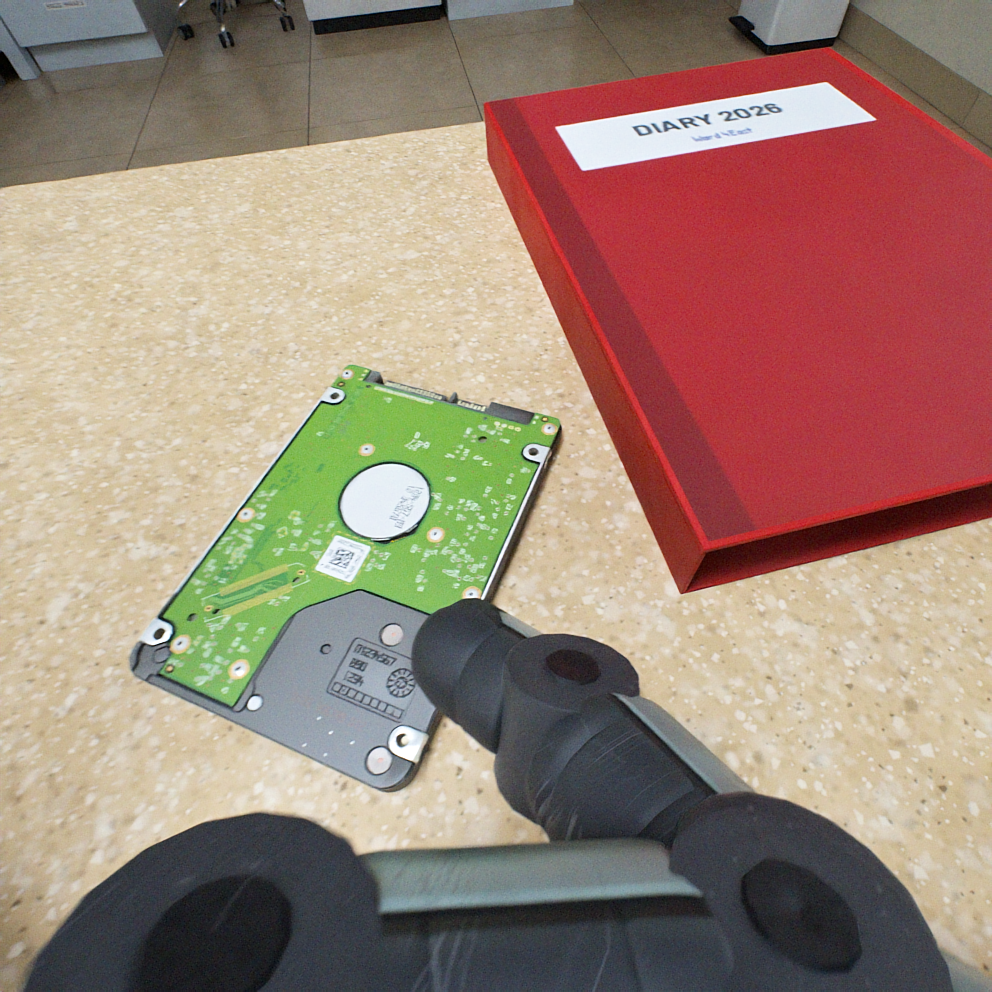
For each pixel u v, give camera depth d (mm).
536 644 81
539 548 142
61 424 173
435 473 148
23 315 204
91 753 120
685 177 191
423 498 144
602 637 129
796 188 184
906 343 143
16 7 2155
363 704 116
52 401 179
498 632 84
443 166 248
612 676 75
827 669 122
